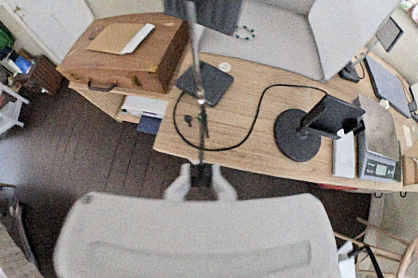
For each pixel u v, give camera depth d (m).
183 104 0.301
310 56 0.347
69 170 0.979
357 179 0.250
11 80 1.014
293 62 0.336
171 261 0.068
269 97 0.306
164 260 0.068
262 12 0.404
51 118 1.125
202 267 0.067
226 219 0.090
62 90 1.222
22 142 1.047
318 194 0.928
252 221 0.088
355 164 0.261
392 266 0.326
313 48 0.359
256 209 0.096
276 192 0.946
